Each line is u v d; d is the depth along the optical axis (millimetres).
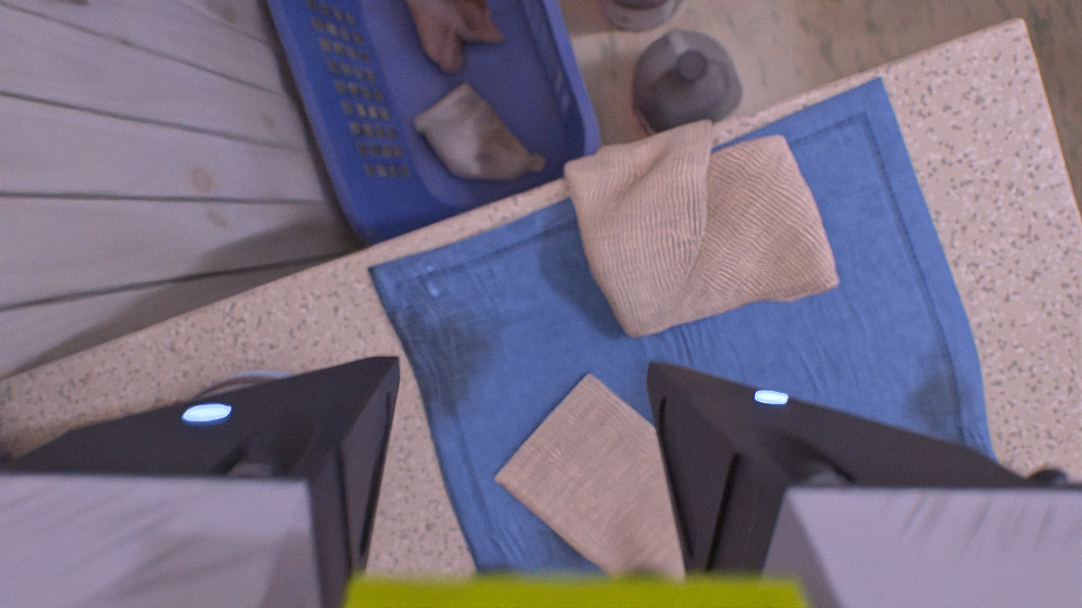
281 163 996
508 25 1274
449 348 404
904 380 380
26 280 522
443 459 412
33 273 530
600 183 374
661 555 392
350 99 1160
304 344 415
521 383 403
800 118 370
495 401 405
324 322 412
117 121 681
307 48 1079
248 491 66
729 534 89
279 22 1048
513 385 403
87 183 615
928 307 374
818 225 361
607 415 396
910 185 368
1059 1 1179
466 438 409
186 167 769
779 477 78
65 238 572
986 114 362
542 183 1269
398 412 414
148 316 637
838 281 378
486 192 1313
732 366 389
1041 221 365
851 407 385
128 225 650
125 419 88
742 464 86
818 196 374
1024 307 371
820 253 360
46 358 517
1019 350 374
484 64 1287
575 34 1268
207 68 883
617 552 404
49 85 606
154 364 426
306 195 1042
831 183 372
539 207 391
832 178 372
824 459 86
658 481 396
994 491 72
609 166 379
